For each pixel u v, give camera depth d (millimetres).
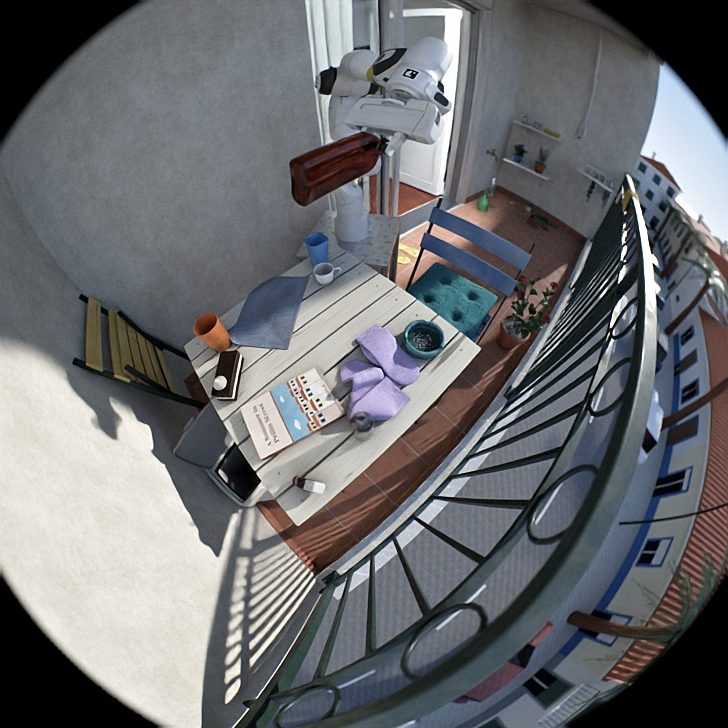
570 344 724
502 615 125
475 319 928
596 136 1113
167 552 347
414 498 980
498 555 249
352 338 649
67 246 434
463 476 789
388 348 601
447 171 2084
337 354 628
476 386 1331
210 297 1139
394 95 319
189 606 262
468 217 2150
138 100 296
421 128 309
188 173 663
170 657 111
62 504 169
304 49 497
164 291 917
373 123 346
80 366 426
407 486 1103
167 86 331
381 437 528
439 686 80
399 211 2187
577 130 1230
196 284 1031
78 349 454
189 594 293
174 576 304
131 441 515
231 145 699
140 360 726
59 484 188
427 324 639
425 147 1982
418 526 919
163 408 850
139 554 270
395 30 577
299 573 763
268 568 638
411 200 2302
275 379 600
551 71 874
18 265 197
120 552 229
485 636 113
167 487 538
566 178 1734
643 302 272
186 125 511
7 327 155
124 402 592
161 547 343
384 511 1050
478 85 1164
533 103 1343
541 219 2227
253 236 1095
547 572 133
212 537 544
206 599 318
